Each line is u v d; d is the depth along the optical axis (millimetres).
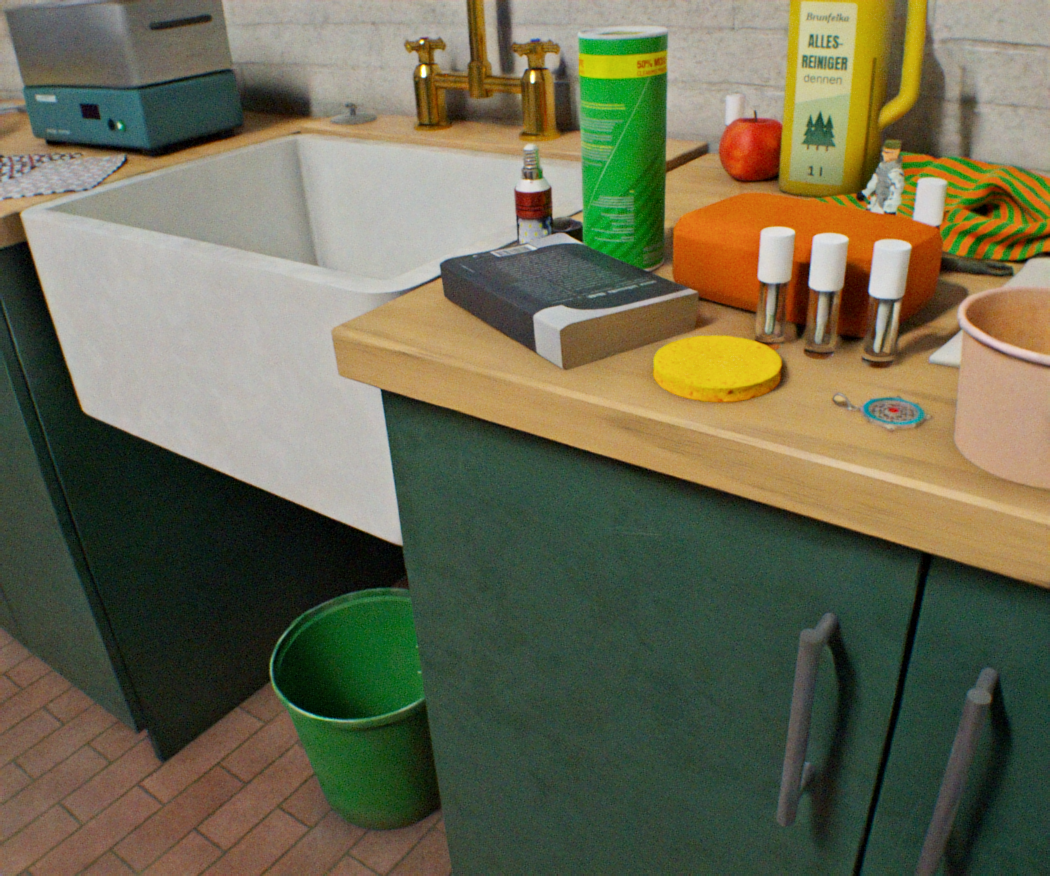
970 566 472
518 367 590
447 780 888
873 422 502
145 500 1315
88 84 1245
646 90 669
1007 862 536
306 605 1645
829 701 565
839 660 547
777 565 544
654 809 716
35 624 1487
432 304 698
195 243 870
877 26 811
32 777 1429
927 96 942
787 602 552
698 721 643
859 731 562
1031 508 424
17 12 1281
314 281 759
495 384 589
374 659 1450
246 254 831
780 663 576
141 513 1314
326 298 760
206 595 1450
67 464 1200
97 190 1095
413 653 1441
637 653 650
